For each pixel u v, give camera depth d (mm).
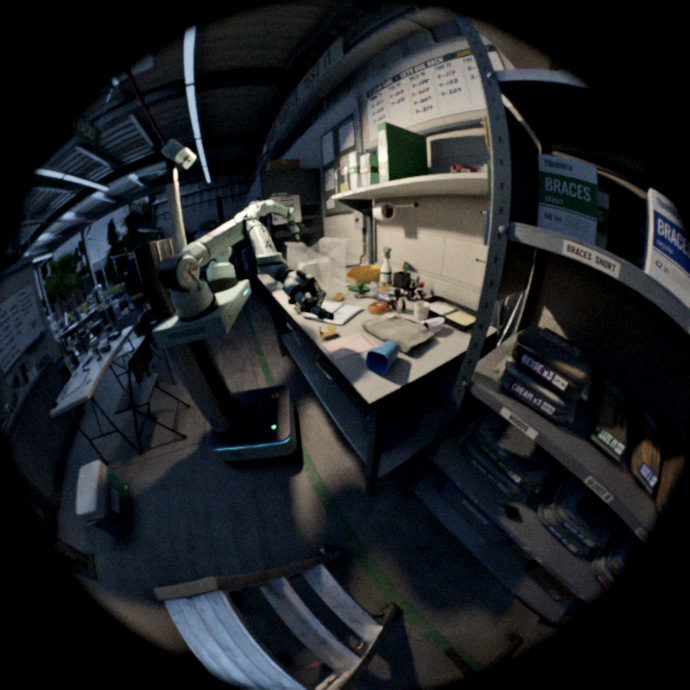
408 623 364
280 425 1164
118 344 1182
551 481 476
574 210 176
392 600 495
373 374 555
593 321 405
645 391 203
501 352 569
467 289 885
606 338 365
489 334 703
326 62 671
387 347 558
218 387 1083
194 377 861
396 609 413
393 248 1224
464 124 454
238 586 226
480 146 498
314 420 1504
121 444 1106
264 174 1380
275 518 894
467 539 627
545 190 206
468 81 289
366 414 636
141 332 2482
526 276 533
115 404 1500
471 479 593
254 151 3943
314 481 1102
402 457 982
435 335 710
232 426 1136
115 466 907
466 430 777
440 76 351
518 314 694
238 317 3242
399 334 645
